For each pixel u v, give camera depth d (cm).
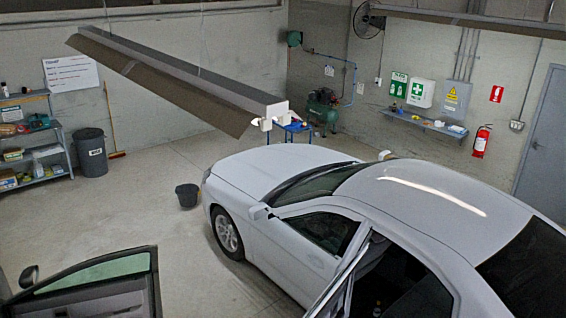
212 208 498.0
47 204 575.8
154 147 755.6
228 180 466.4
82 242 501.3
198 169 680.8
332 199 348.3
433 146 678.0
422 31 638.8
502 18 430.9
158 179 647.4
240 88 176.7
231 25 781.5
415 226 302.4
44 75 602.8
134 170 672.9
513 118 568.5
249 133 825.5
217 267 466.0
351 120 803.7
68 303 302.2
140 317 331.7
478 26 442.8
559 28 394.1
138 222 541.6
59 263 466.1
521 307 266.3
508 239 297.0
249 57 835.1
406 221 307.4
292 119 675.8
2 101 555.9
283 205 392.9
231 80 188.0
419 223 305.0
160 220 546.8
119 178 647.6
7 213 553.6
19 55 573.5
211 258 479.8
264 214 382.9
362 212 325.3
